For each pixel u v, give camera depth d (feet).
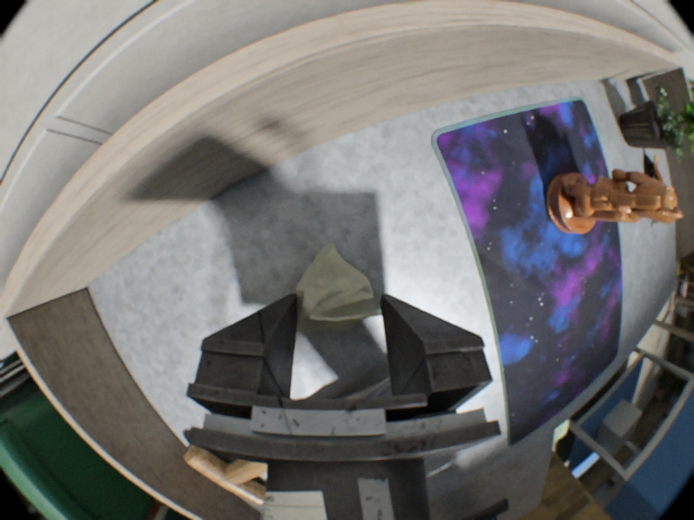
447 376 0.266
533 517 2.004
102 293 0.585
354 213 0.602
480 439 0.198
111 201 0.271
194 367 0.634
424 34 0.228
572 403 0.774
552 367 0.716
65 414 0.310
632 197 0.317
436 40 0.247
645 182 0.306
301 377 0.653
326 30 0.214
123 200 0.295
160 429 0.621
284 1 0.198
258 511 0.756
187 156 0.304
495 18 0.216
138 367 0.625
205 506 0.549
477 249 0.629
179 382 0.639
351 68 0.273
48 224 0.215
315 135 0.489
